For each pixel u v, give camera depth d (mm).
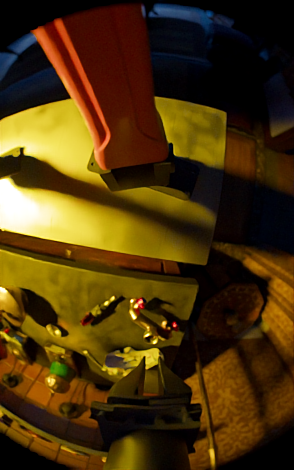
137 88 62
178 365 665
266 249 1020
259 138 1016
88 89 57
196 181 286
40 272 377
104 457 117
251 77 511
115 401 80
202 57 810
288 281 687
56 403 331
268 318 772
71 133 274
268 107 816
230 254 1258
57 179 298
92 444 190
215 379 555
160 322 386
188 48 780
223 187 1135
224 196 1150
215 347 782
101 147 111
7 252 374
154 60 871
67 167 291
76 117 265
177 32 680
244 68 454
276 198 1117
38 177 298
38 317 416
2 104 974
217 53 488
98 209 307
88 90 58
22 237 625
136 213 305
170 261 590
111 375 459
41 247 541
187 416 62
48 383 324
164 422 62
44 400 322
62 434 196
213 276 1122
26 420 183
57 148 282
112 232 315
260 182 1105
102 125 88
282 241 1193
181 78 922
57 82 946
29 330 439
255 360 629
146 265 522
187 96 973
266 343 744
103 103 68
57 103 255
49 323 417
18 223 324
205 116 253
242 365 611
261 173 1090
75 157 286
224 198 1153
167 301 371
